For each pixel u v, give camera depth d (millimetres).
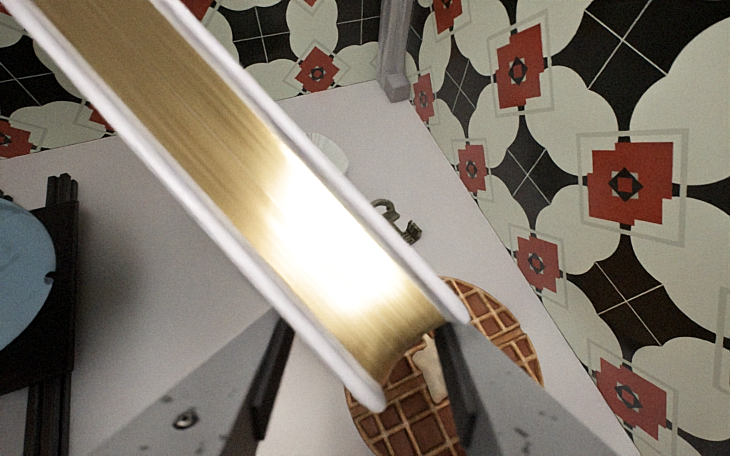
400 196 414
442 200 413
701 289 207
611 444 291
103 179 409
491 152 358
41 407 273
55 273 320
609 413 303
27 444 258
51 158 422
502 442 55
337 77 497
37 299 190
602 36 218
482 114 353
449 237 387
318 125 469
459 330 85
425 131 471
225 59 70
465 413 67
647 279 237
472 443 68
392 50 459
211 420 57
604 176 245
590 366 314
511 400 64
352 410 287
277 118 69
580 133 253
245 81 70
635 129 216
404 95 493
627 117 218
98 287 342
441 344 89
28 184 401
